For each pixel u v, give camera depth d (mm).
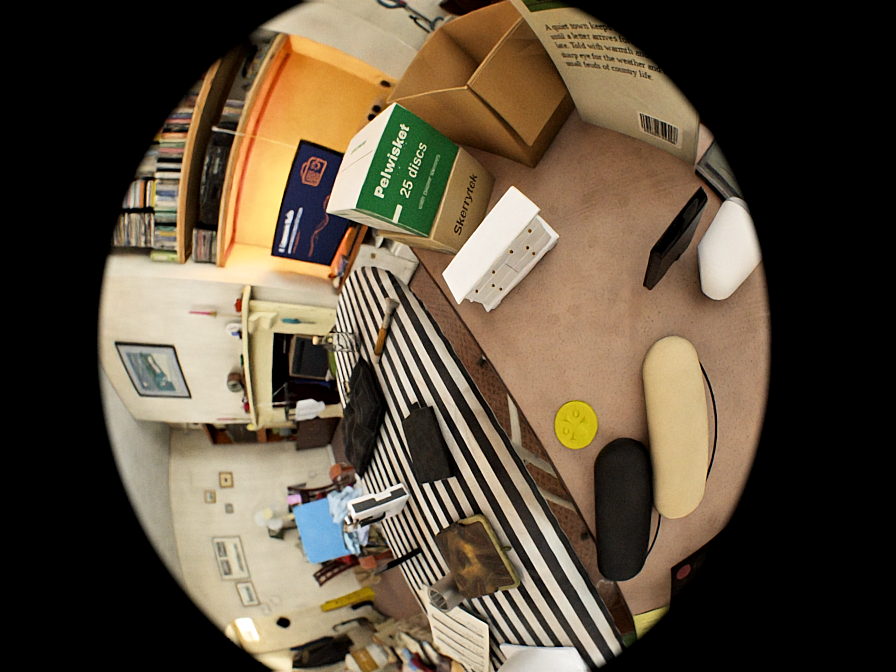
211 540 1175
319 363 1640
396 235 329
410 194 227
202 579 737
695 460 82
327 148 710
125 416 585
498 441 230
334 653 1070
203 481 1560
